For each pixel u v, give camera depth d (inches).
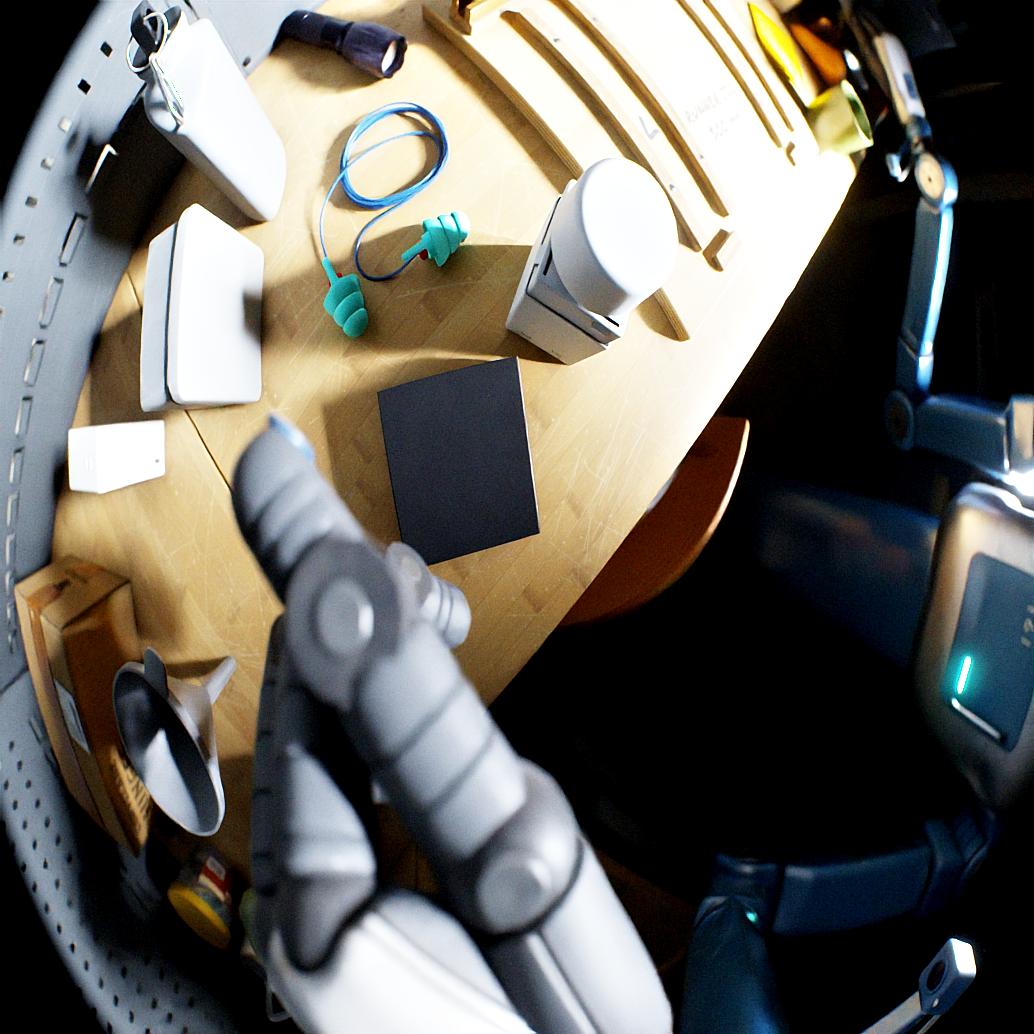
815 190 12.34
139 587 8.40
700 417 12.39
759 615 64.41
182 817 5.65
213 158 4.49
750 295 12.19
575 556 12.07
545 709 29.13
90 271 4.29
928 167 7.48
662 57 9.19
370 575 2.31
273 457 2.37
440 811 2.07
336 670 2.14
